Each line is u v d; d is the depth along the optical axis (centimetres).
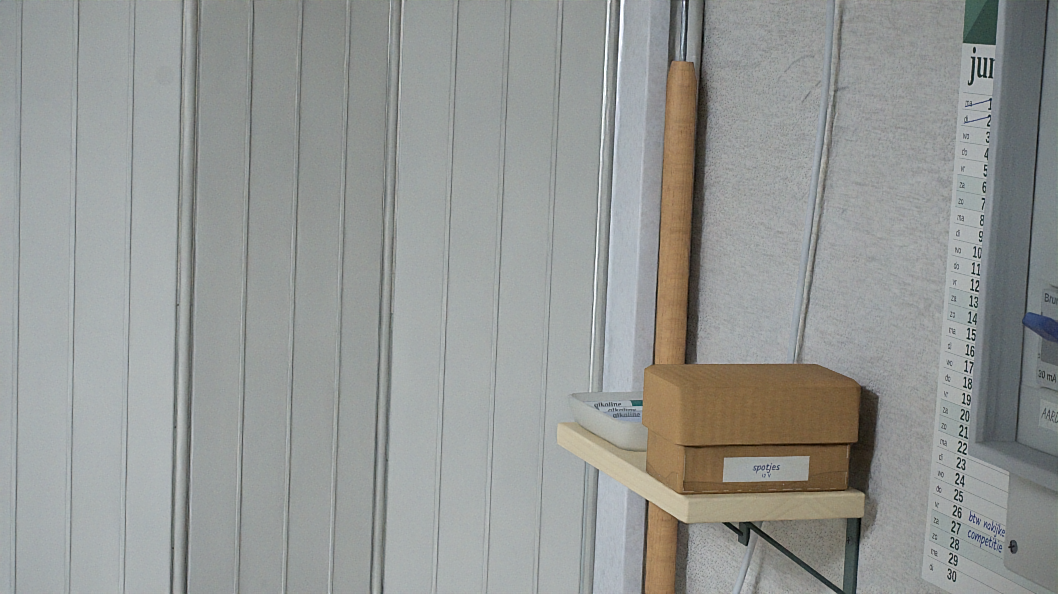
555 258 172.9
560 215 172.4
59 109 160.9
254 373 167.2
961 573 129.5
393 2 169.3
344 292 170.3
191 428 165.1
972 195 128.6
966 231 129.3
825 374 141.1
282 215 166.6
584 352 174.0
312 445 170.6
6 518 164.6
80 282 162.7
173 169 162.0
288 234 167.1
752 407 137.0
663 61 166.5
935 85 134.0
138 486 165.0
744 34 160.9
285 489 169.8
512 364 173.7
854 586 143.9
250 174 164.8
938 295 133.7
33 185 161.5
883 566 140.5
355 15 167.6
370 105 169.3
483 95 170.8
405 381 173.3
